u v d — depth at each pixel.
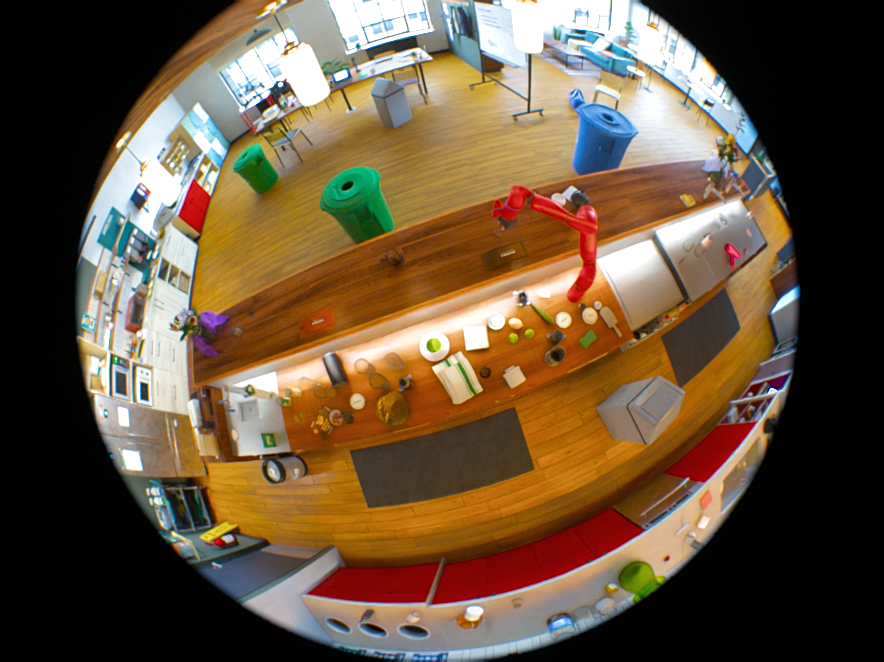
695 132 3.092
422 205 3.071
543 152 3.143
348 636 0.797
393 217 3.074
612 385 2.099
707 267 1.413
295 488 2.155
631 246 1.689
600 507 1.694
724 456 1.010
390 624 0.884
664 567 0.692
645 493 1.437
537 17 0.583
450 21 3.582
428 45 4.680
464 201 3.005
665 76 3.938
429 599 1.063
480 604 0.930
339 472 2.187
